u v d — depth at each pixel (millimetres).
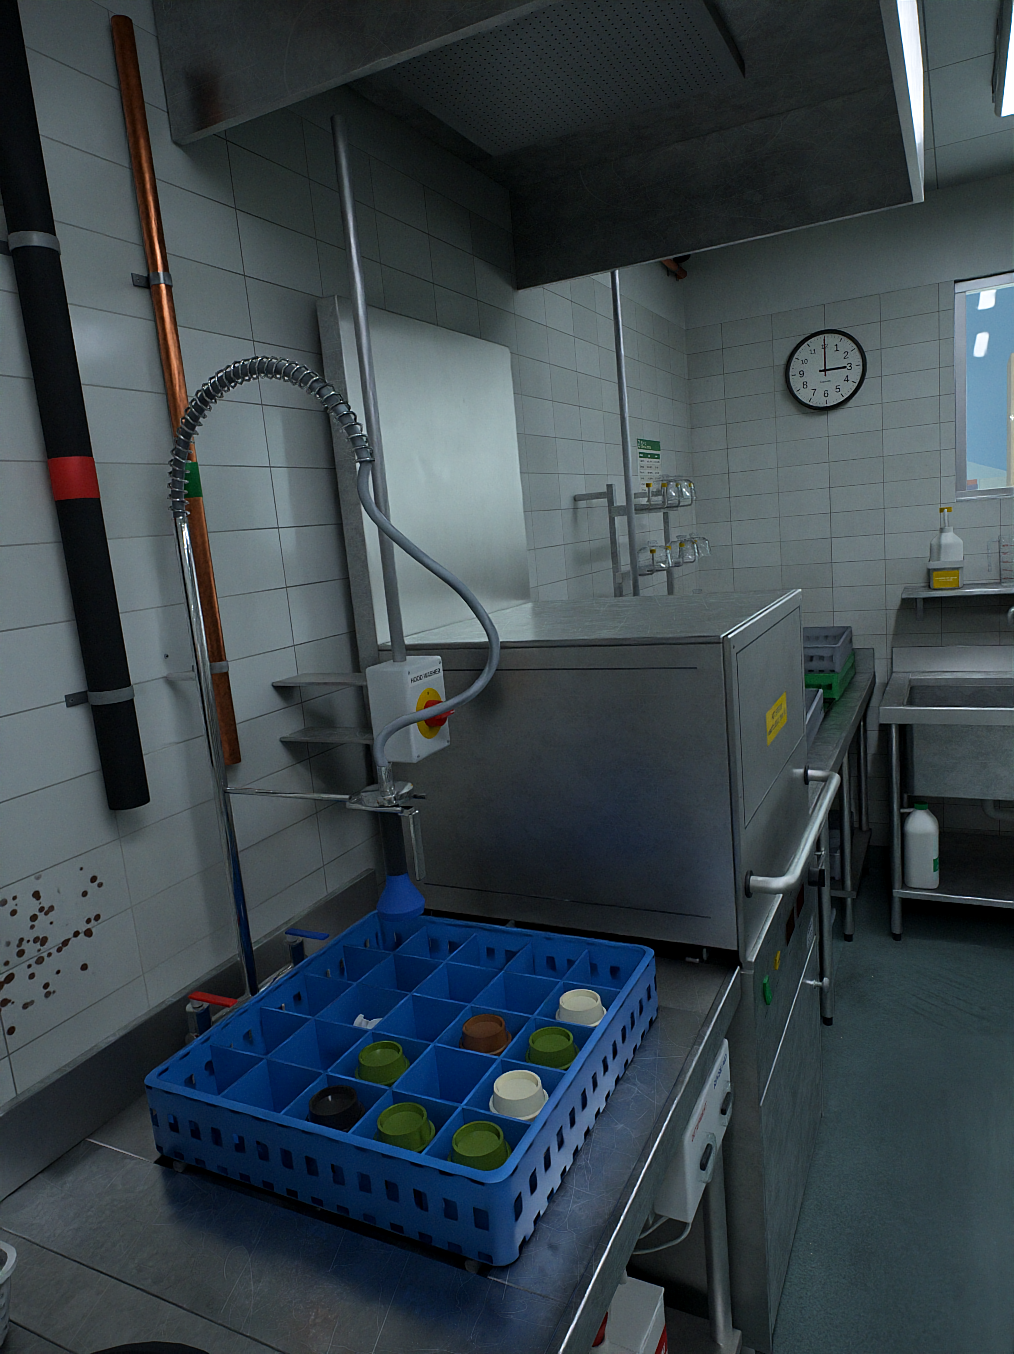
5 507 1063
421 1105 1018
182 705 1303
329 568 1607
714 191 2030
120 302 1210
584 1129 1036
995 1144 2134
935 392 3330
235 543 1399
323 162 1597
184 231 1310
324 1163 955
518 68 1586
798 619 1858
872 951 3083
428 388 1761
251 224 1434
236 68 1215
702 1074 1192
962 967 2928
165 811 1274
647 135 1992
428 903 1659
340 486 1573
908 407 3379
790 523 3650
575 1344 800
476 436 1934
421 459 1737
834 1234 1918
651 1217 1199
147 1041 1218
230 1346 817
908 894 3079
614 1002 1149
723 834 1375
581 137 1970
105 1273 915
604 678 1413
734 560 3780
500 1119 970
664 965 1429
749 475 3686
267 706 1462
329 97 1613
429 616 1761
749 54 1674
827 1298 1766
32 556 1094
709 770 1365
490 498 1991
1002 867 3200
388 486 1637
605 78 1653
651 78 1669
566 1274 861
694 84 1708
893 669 3562
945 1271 1802
